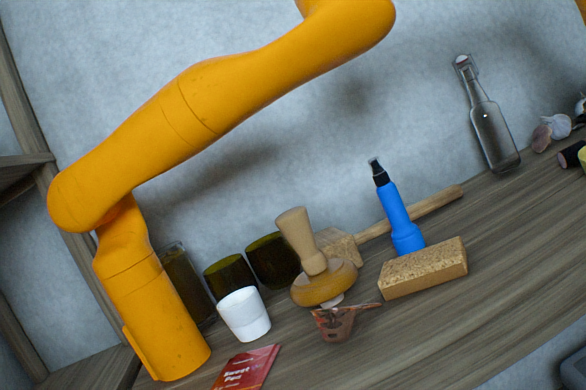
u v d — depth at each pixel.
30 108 0.801
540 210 0.571
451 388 0.470
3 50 0.756
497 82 0.876
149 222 0.864
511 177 0.758
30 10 0.791
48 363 0.886
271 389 0.483
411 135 0.878
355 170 0.879
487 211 0.674
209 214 0.870
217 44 0.832
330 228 0.799
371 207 0.890
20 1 0.786
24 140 0.776
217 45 0.832
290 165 0.869
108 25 0.811
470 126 0.884
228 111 0.498
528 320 0.467
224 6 0.823
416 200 0.894
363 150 0.875
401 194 0.891
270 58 0.461
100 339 0.887
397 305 0.538
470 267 0.533
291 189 0.875
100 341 0.888
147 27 0.817
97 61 0.818
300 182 0.875
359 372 0.453
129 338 0.631
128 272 0.594
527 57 0.874
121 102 0.832
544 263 0.454
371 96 0.863
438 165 0.889
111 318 0.830
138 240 0.614
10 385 0.772
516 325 0.466
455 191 0.786
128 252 0.597
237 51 0.836
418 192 0.893
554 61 0.879
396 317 0.511
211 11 0.822
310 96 0.856
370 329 0.514
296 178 0.873
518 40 0.868
